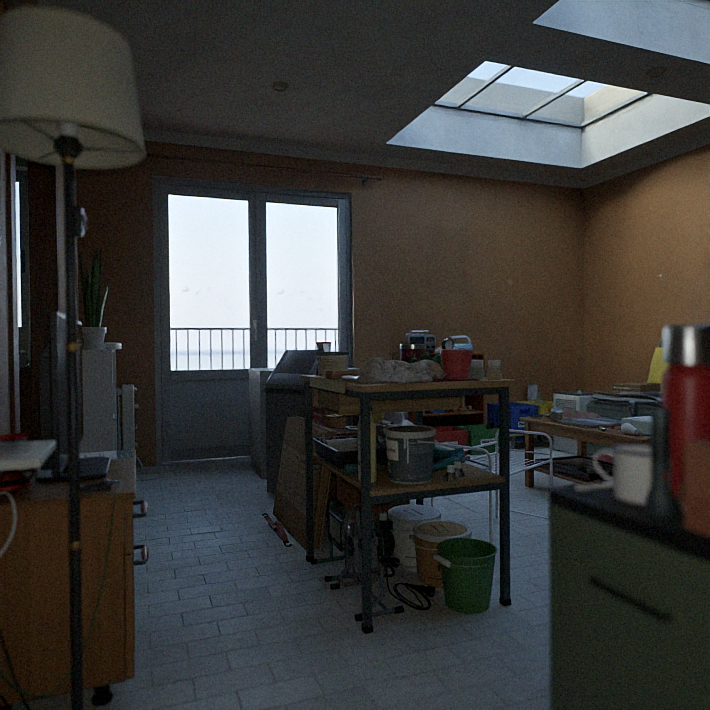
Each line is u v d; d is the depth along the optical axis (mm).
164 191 4257
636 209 5006
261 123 4039
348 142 4433
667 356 922
